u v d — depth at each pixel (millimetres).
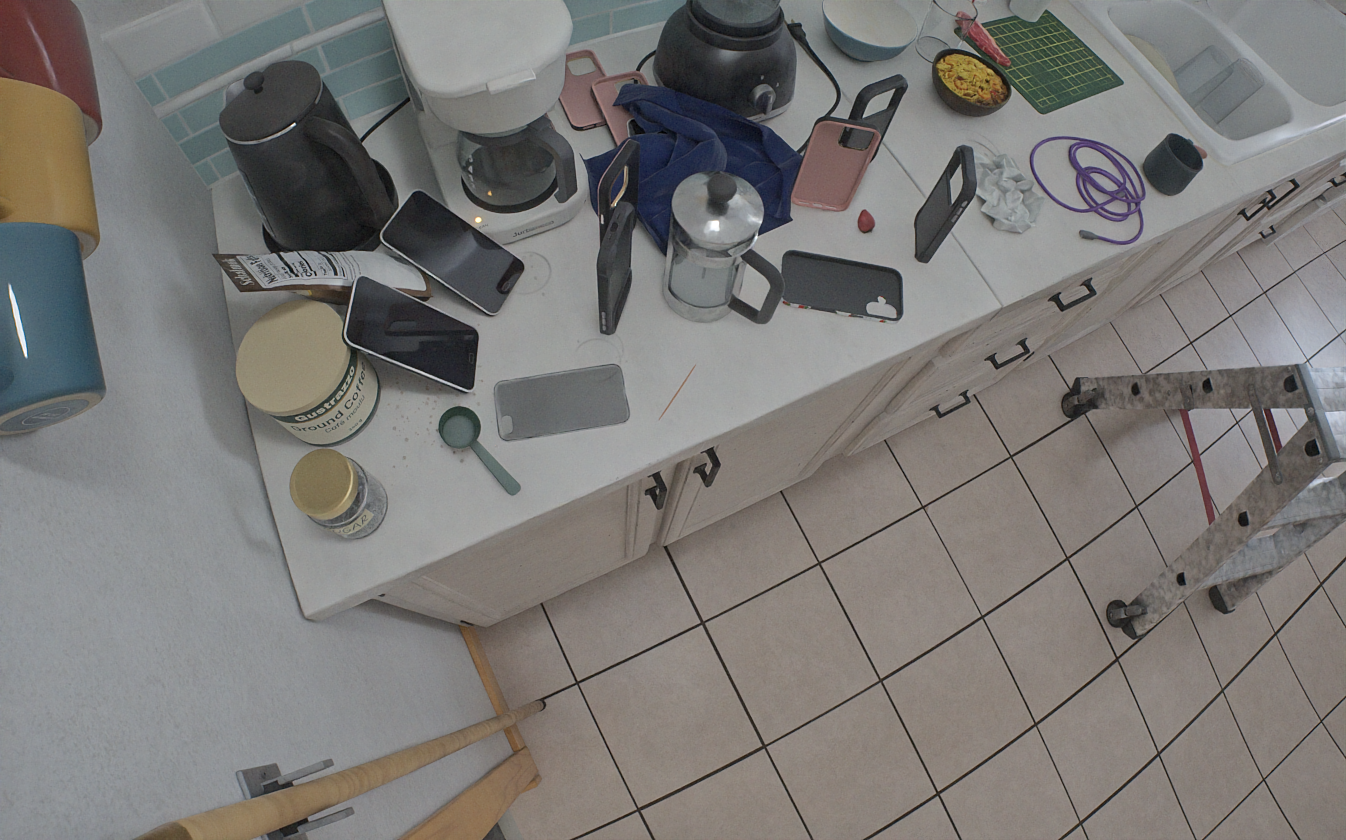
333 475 584
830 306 784
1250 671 1557
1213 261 1894
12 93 280
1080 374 1836
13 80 281
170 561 429
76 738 255
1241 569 1358
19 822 211
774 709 1484
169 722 341
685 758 1437
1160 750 1477
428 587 851
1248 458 1793
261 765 426
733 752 1447
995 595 1602
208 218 775
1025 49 1003
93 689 284
